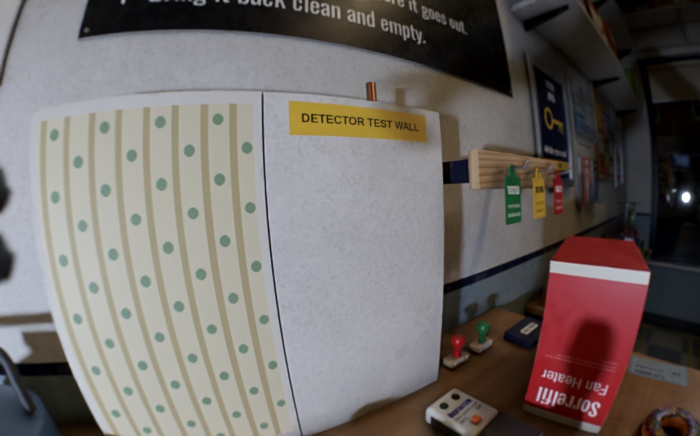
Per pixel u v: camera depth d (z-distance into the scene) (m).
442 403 0.349
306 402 0.327
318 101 0.300
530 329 0.538
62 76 0.225
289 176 0.294
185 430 0.248
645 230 1.624
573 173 0.979
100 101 0.187
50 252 0.173
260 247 0.285
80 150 0.183
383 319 0.374
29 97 0.200
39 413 0.154
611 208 1.447
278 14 0.370
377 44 0.464
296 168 0.297
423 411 0.374
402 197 0.370
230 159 0.261
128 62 0.276
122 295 0.216
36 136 0.154
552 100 0.824
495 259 0.701
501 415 0.304
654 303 1.538
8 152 0.193
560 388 0.290
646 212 1.605
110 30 0.248
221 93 0.248
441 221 0.410
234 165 0.264
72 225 0.185
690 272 1.247
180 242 0.244
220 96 0.248
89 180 0.192
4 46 0.141
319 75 0.422
